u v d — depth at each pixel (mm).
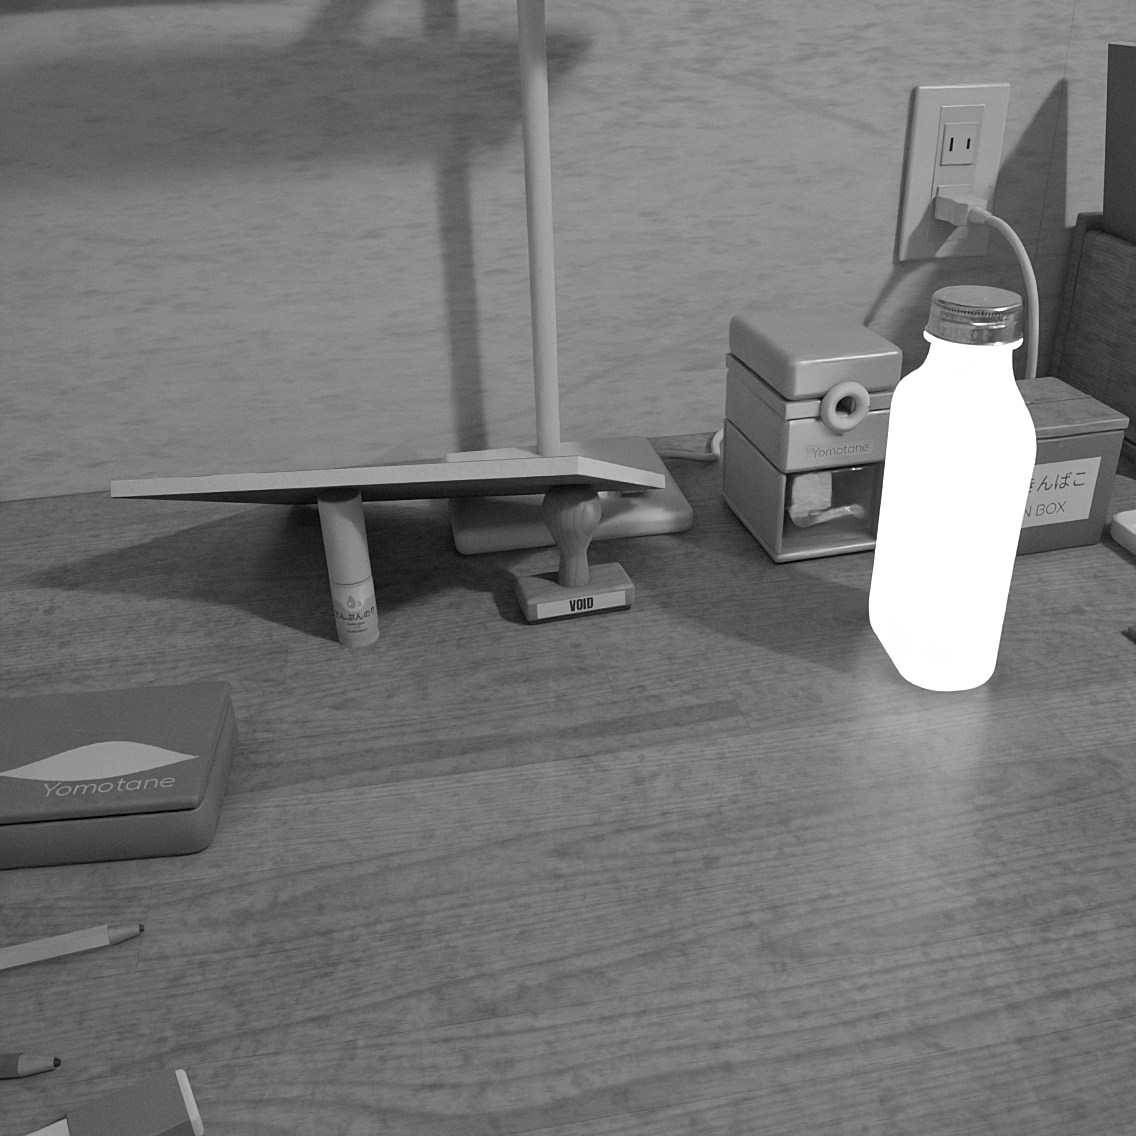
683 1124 345
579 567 604
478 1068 365
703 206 765
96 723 487
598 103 721
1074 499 648
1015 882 430
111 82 665
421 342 776
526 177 680
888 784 484
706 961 402
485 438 819
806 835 458
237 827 472
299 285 743
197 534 718
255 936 418
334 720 537
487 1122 348
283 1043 376
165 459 784
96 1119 338
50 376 742
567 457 504
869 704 535
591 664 573
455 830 467
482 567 667
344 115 698
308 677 570
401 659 582
